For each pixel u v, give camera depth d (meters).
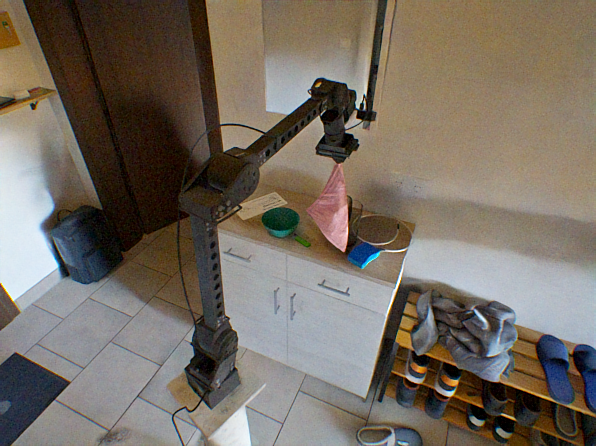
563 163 1.172
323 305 1.486
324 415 1.758
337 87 0.918
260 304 1.663
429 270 1.622
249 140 1.621
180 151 2.569
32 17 1.707
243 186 0.680
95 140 2.118
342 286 1.378
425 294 1.571
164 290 2.326
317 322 1.566
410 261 1.637
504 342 1.389
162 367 1.931
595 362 1.378
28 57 1.868
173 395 0.916
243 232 1.444
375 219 1.520
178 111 2.420
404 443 1.617
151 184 2.543
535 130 1.152
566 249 1.323
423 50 1.153
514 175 1.253
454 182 1.352
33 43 1.822
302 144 1.523
